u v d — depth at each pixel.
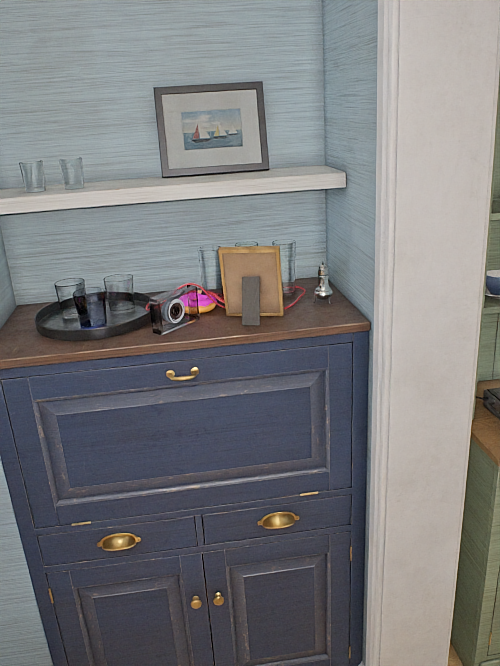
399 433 1.440
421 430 1.447
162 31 1.588
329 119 1.672
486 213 1.284
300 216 1.816
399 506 1.518
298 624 1.823
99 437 1.508
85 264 1.774
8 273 1.736
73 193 1.485
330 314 1.550
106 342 1.452
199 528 1.643
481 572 1.815
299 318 1.535
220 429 1.548
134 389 1.475
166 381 1.479
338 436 1.604
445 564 1.610
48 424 1.483
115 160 1.685
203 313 1.613
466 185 1.250
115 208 1.731
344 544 1.736
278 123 1.713
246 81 1.662
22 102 1.599
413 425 1.438
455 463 1.496
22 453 1.491
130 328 1.504
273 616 1.797
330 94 1.636
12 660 1.873
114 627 1.727
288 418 1.566
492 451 1.664
